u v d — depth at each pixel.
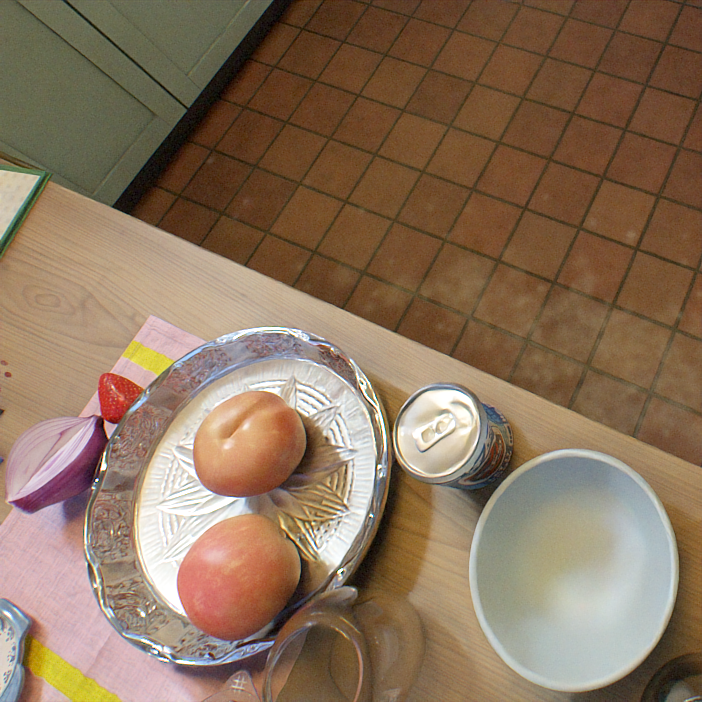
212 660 0.486
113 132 1.612
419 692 0.499
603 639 0.477
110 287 0.679
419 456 0.470
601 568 0.516
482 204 1.699
